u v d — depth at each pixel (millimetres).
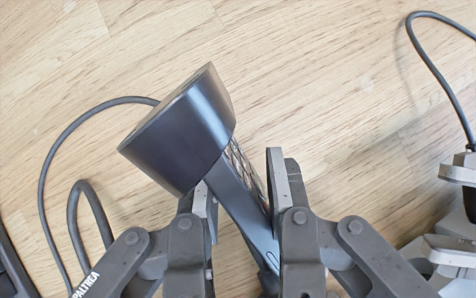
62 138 219
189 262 86
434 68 182
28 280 219
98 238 227
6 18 222
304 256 85
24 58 223
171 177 94
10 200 226
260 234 115
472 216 174
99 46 223
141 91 224
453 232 185
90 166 225
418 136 226
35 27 223
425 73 225
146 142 86
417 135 226
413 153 226
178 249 90
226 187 107
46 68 223
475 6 224
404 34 224
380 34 224
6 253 209
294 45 224
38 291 228
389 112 225
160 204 226
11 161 225
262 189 142
